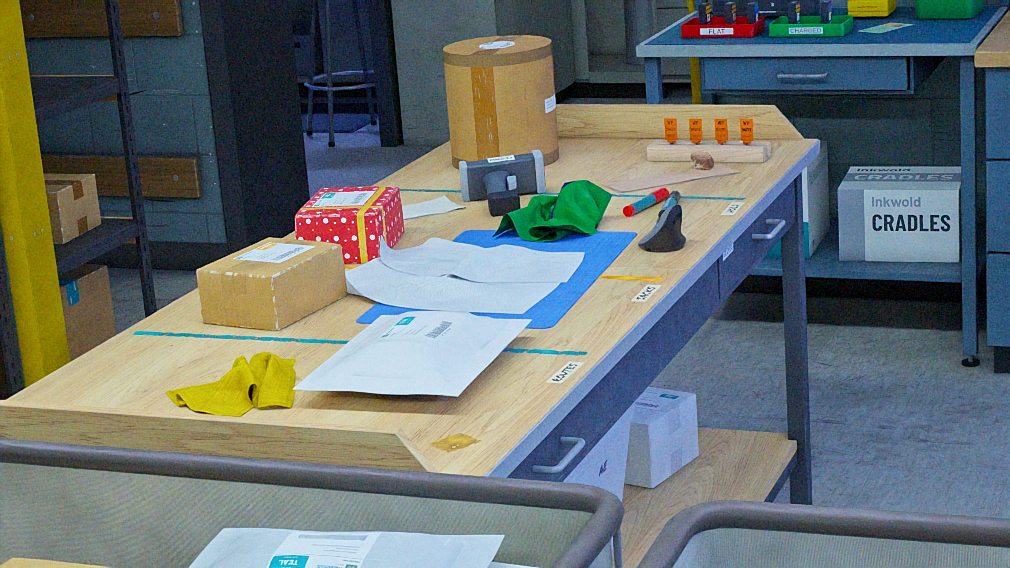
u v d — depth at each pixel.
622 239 3.463
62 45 6.670
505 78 3.962
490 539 2.192
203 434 2.539
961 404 4.995
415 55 8.247
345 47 9.363
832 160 5.818
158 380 2.916
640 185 3.820
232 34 6.642
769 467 4.107
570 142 4.240
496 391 2.762
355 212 3.425
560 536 2.280
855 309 5.798
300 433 2.485
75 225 5.234
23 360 4.889
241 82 6.710
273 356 2.841
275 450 2.506
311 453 2.488
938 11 5.335
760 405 5.095
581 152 4.141
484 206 3.765
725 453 4.200
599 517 2.166
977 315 5.233
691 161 3.986
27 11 6.648
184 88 6.546
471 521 2.319
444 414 2.688
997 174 4.973
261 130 6.852
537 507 2.279
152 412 2.571
